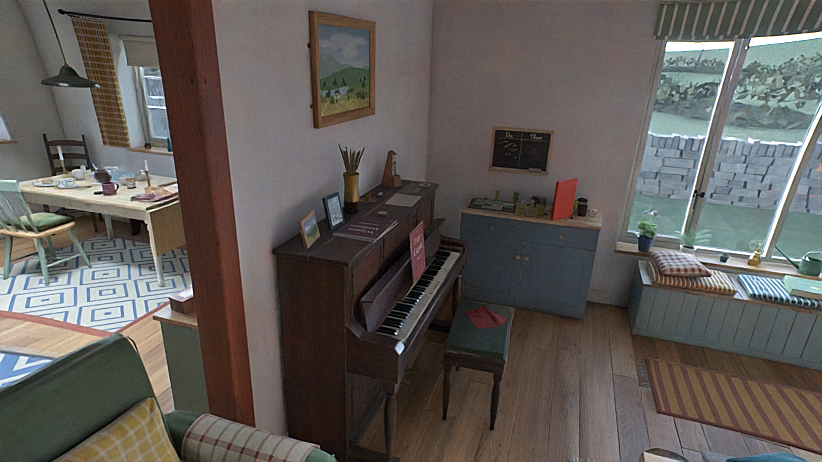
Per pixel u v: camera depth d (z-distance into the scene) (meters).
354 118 2.752
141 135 5.530
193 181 1.761
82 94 5.369
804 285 3.547
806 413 3.130
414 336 2.405
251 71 1.892
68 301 4.023
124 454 1.624
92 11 4.972
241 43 1.816
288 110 2.171
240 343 2.047
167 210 4.149
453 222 4.538
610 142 3.896
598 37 3.679
